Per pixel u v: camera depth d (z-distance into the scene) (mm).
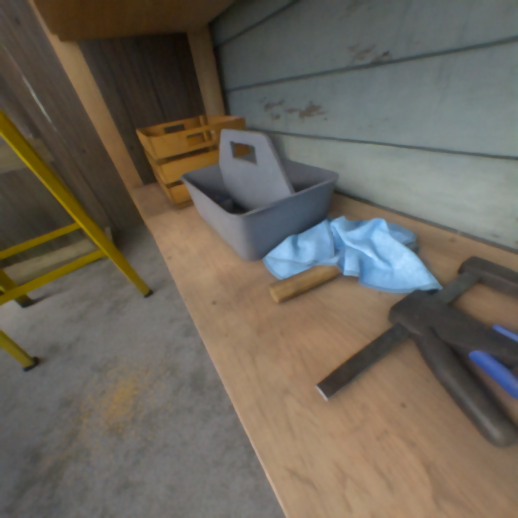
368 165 582
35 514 385
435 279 330
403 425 218
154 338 638
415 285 336
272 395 255
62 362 618
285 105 741
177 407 487
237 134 474
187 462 411
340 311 331
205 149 1191
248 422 238
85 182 991
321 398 246
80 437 468
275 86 742
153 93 968
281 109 764
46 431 486
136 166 1064
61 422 496
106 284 868
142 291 757
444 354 240
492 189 400
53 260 933
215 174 652
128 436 457
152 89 960
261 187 481
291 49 630
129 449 439
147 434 455
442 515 172
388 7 415
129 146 1013
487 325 283
